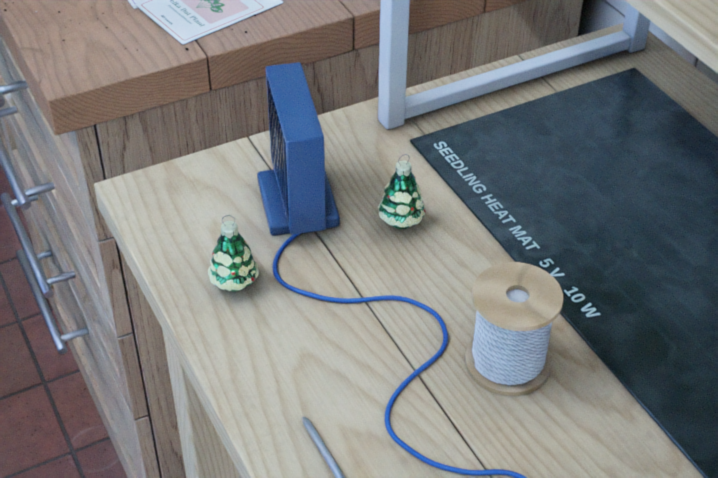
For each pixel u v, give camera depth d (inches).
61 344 57.17
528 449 29.96
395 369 31.89
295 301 33.74
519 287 30.47
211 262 33.52
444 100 40.15
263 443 30.03
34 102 48.96
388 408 30.73
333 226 35.96
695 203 36.86
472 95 40.66
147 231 35.87
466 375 31.75
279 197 36.37
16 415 74.06
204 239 35.63
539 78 41.96
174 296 33.85
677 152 38.73
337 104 46.14
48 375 76.49
